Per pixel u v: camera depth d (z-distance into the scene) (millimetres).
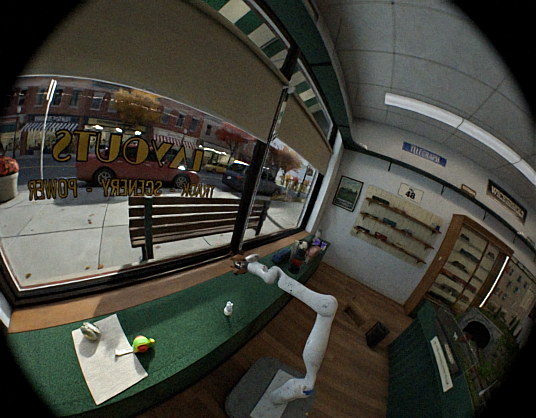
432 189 1548
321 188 2512
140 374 250
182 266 916
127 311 458
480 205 853
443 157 1309
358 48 750
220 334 581
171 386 357
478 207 915
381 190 2158
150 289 648
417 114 1165
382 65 806
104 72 165
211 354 533
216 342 533
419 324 786
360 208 2433
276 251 1626
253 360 869
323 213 2906
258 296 918
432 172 1506
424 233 1692
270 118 924
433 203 1559
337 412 458
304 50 635
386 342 1117
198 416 355
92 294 398
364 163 2300
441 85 483
